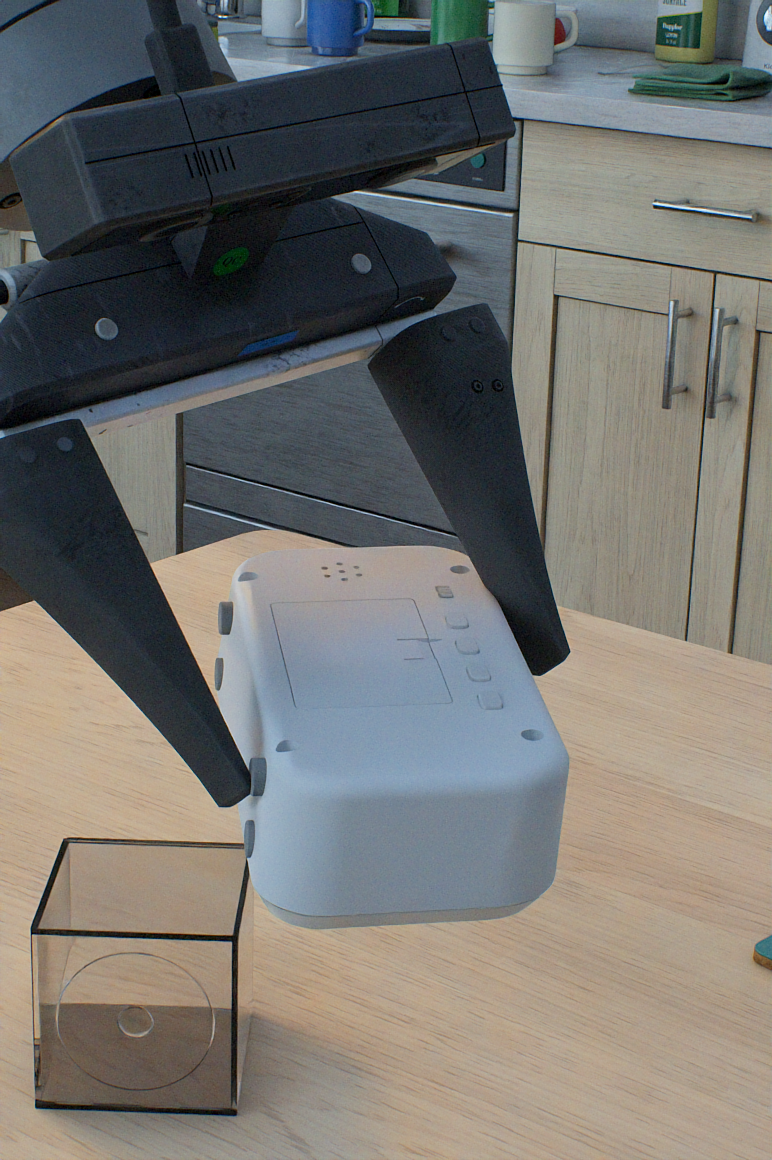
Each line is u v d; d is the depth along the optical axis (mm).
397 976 917
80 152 465
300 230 560
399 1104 824
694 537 2736
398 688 526
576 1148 799
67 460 508
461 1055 858
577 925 965
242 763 506
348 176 508
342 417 3062
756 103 2632
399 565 591
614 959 936
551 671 1263
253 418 3173
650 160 2642
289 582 578
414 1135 804
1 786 1089
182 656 507
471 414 573
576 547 2861
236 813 1066
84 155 466
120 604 503
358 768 491
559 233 2752
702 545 2727
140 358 522
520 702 522
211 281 540
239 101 490
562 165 2725
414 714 515
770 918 977
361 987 907
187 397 544
